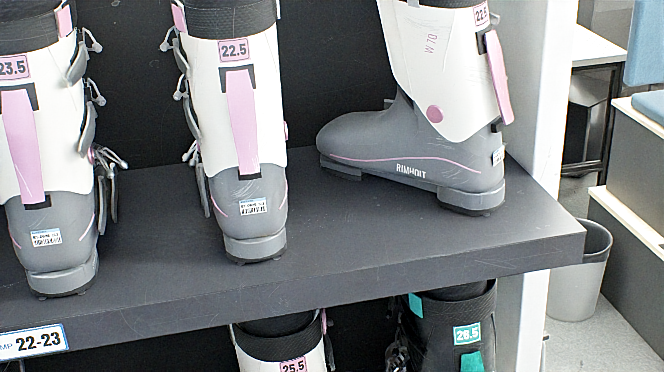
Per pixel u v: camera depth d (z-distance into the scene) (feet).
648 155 9.253
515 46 3.265
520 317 3.645
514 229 2.900
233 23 2.486
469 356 3.197
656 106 9.040
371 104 3.639
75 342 2.610
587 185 13.275
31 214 2.514
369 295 2.787
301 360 3.125
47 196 2.483
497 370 4.052
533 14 3.059
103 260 2.851
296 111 3.574
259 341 3.068
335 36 3.447
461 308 3.165
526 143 3.296
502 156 2.962
